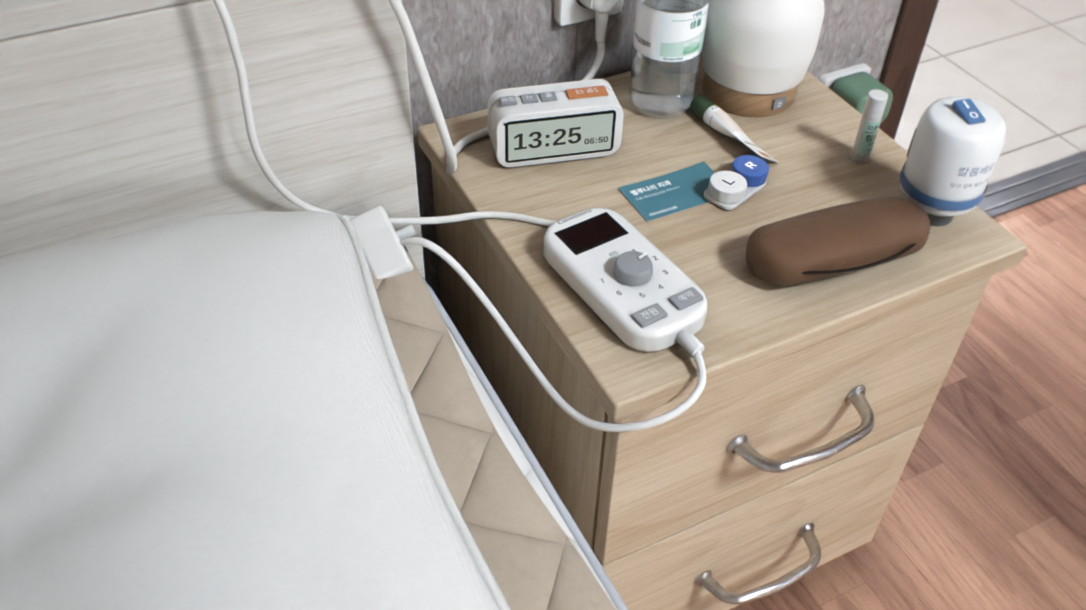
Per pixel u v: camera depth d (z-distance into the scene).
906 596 1.174
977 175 0.812
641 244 0.807
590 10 0.975
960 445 1.332
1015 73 1.990
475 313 1.015
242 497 0.479
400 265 0.792
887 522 1.245
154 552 0.460
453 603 0.484
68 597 0.456
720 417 0.823
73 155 0.703
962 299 0.886
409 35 0.733
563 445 0.891
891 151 0.945
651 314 0.747
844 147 0.947
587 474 0.857
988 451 1.326
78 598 0.454
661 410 0.774
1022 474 1.301
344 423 0.527
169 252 0.584
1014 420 1.364
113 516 0.474
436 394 0.707
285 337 0.549
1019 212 1.681
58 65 0.658
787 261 0.780
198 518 0.470
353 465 0.509
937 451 1.324
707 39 0.950
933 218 0.863
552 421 0.898
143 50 0.678
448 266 1.053
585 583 0.605
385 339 0.629
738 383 0.801
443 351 0.736
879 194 0.898
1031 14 2.160
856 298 0.803
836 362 0.854
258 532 0.470
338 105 0.775
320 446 0.509
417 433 0.591
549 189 0.893
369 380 0.561
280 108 0.753
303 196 0.814
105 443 0.495
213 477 0.484
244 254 0.594
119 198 0.740
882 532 1.235
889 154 0.941
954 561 1.208
